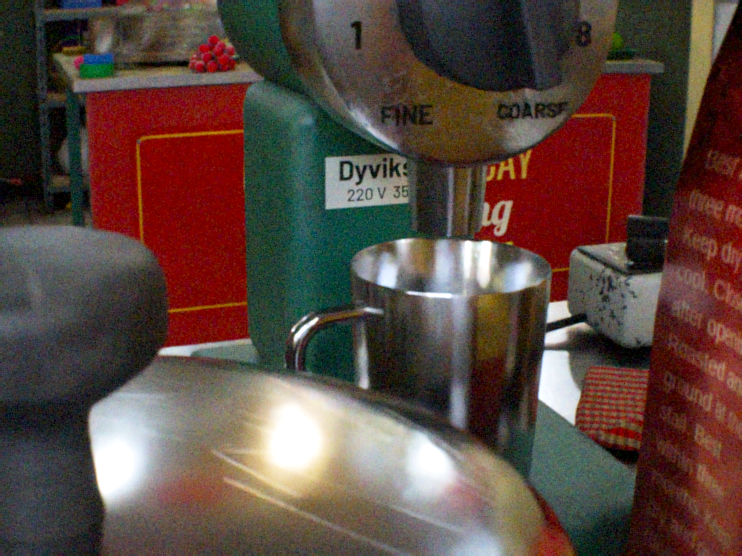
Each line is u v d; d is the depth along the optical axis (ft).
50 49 15.366
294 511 0.324
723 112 0.803
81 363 0.265
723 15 8.901
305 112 1.447
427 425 0.398
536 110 1.263
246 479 0.342
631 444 1.653
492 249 1.447
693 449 0.864
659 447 0.911
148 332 0.283
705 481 0.850
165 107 7.810
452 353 1.246
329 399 0.412
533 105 1.261
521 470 1.355
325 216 1.489
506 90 1.163
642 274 2.039
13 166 15.677
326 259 1.509
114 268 0.279
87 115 7.622
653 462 0.922
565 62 1.259
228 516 0.318
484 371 1.260
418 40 1.146
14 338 0.254
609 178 9.359
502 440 1.306
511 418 1.303
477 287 1.471
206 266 8.286
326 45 1.151
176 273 8.216
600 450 1.468
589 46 1.264
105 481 0.334
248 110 1.649
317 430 0.383
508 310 1.245
